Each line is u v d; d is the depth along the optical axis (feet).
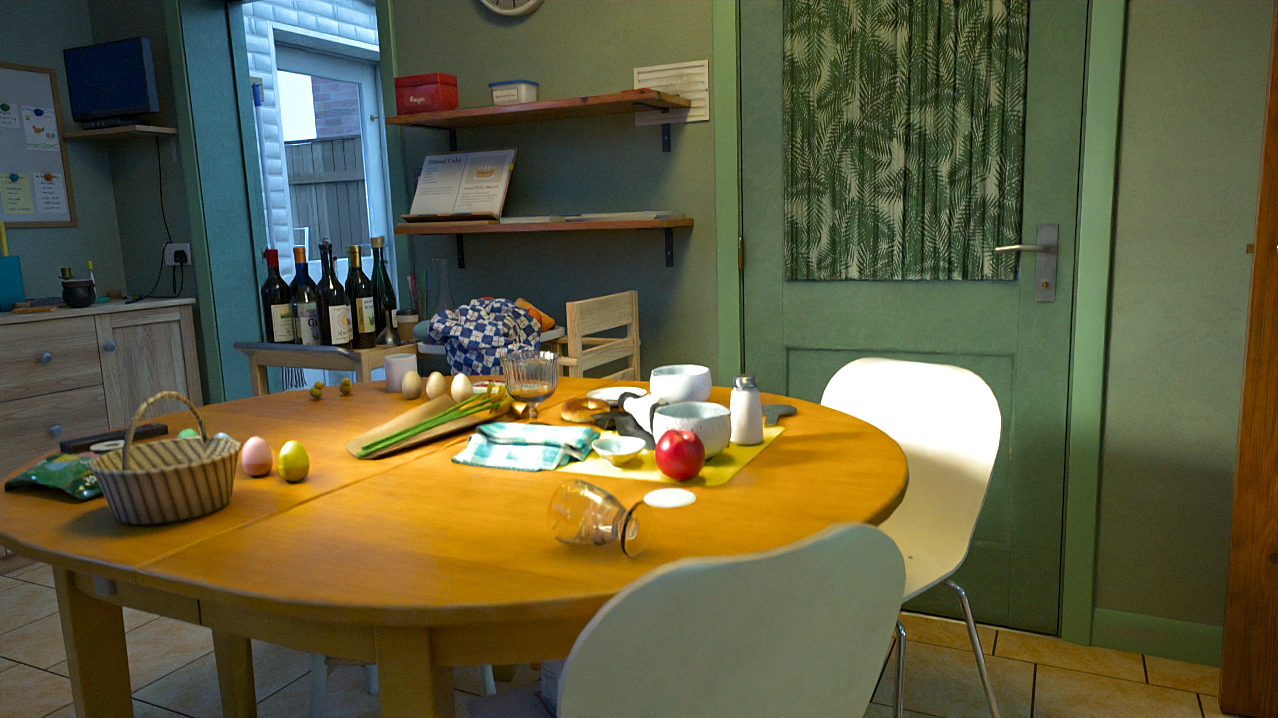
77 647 3.870
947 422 5.715
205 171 11.106
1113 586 7.100
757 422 4.501
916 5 7.038
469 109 8.150
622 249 8.576
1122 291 6.736
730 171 7.926
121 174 11.694
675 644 2.666
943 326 7.359
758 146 7.813
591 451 4.503
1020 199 6.924
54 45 11.091
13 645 7.891
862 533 2.910
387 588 2.894
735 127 7.844
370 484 4.070
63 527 3.624
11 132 10.662
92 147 11.553
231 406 6.003
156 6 10.892
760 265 7.980
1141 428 6.829
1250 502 5.928
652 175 8.309
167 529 3.552
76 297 10.125
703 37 7.876
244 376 11.749
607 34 8.284
